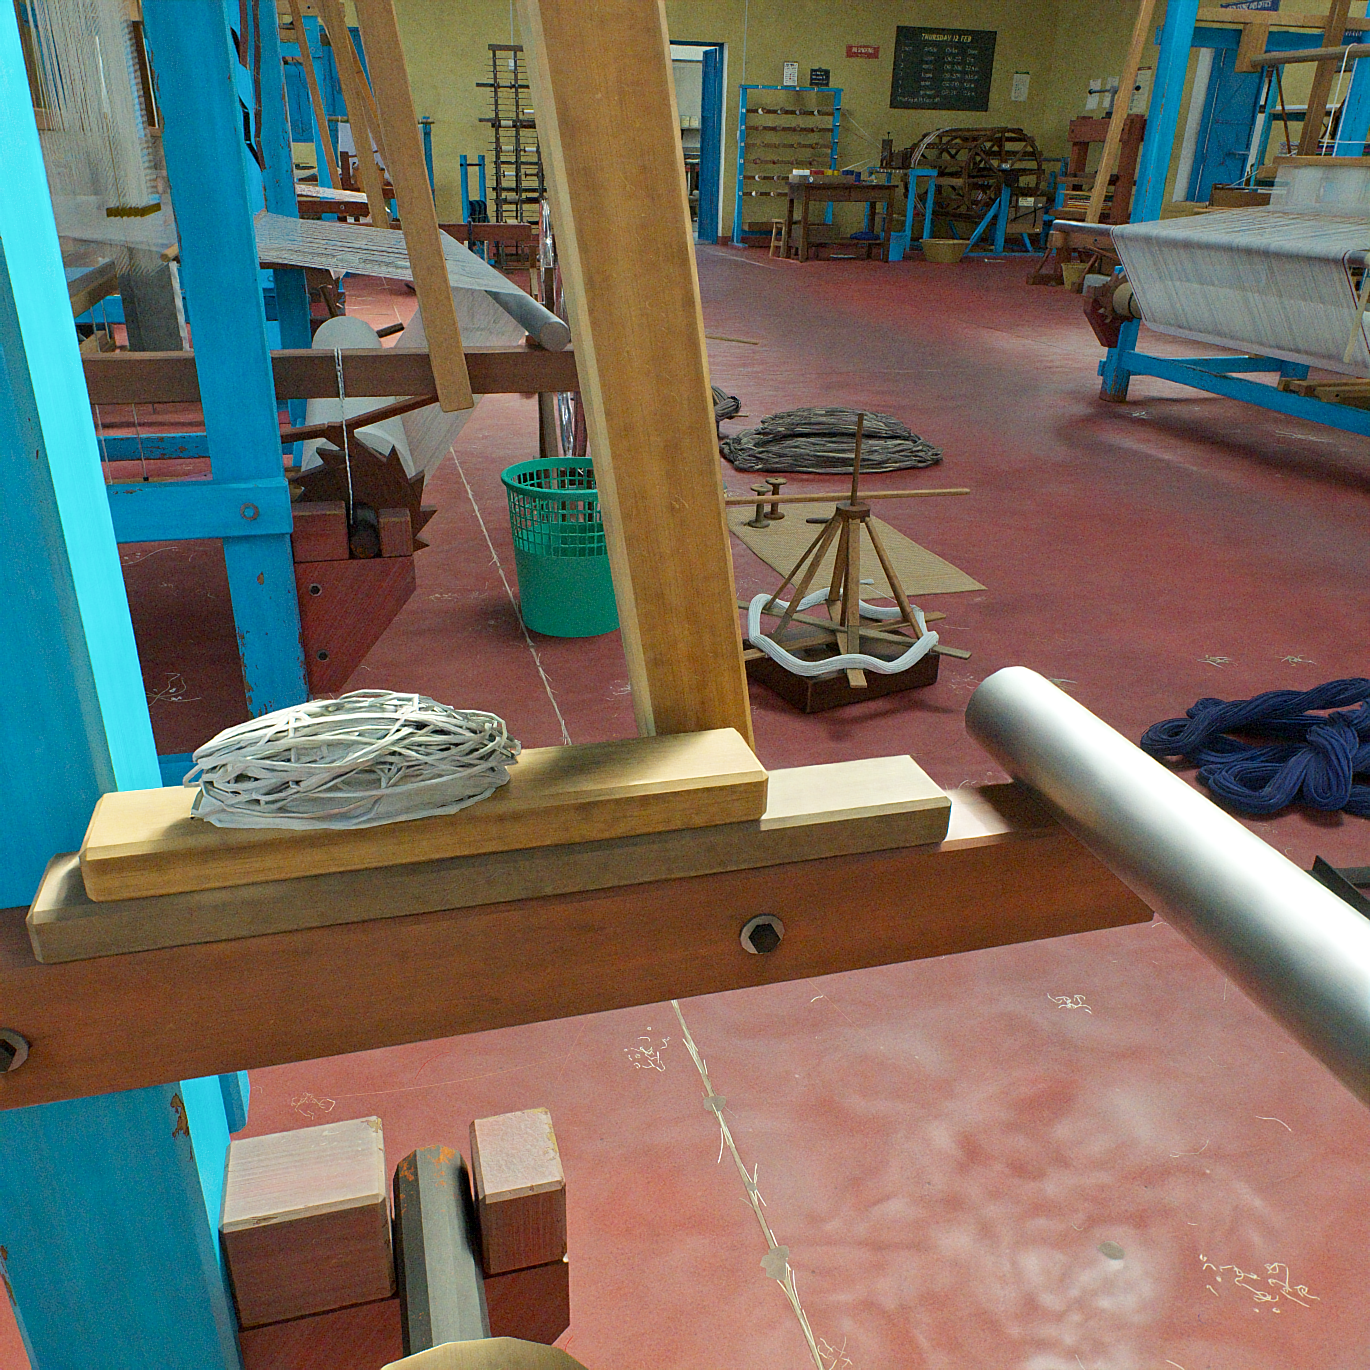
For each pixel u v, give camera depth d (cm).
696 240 1396.8
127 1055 41.2
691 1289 106.8
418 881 41.4
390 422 200.6
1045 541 320.0
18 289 35.4
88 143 188.3
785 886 46.0
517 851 42.3
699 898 45.1
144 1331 52.5
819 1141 123.2
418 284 151.0
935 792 46.8
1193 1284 108.5
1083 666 241.1
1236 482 384.6
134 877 38.4
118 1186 48.8
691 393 42.6
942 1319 104.6
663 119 38.9
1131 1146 123.5
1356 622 268.1
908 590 280.2
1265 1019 142.5
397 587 164.0
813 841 45.4
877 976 148.3
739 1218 114.1
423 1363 46.0
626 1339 102.2
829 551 306.9
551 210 41.3
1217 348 666.8
